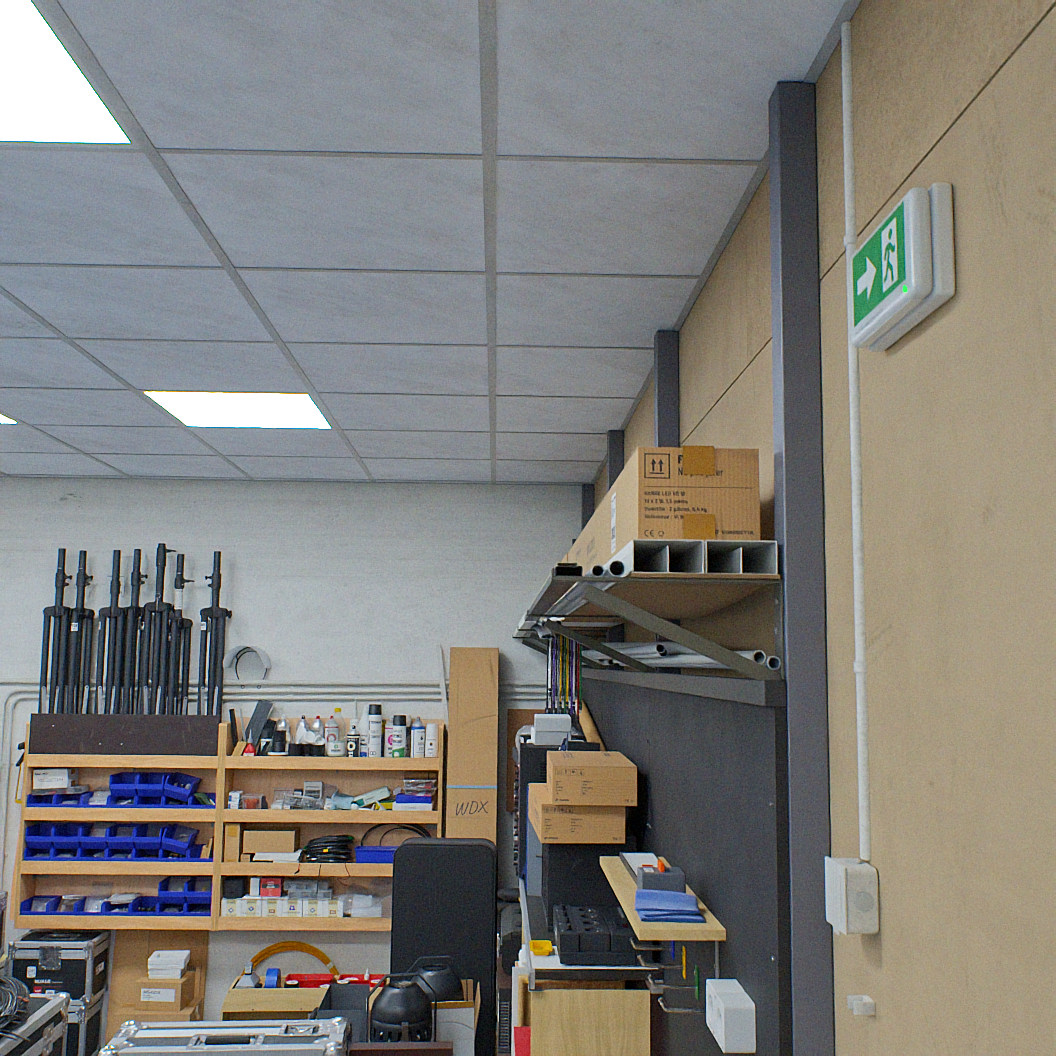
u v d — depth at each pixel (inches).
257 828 213.02
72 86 69.70
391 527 221.34
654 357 120.21
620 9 60.87
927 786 48.95
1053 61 38.62
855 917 54.66
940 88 48.58
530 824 137.67
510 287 106.10
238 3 60.72
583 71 67.28
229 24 62.73
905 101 52.79
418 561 220.68
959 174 46.43
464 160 79.34
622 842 115.20
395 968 167.96
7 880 211.97
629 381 140.85
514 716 217.32
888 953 53.48
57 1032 143.31
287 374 139.32
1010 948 40.90
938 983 47.45
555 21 62.09
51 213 89.70
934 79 49.27
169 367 136.59
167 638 212.61
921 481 50.13
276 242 95.41
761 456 80.73
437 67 67.02
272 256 98.73
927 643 49.17
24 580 218.54
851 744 59.46
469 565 220.81
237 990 195.11
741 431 87.51
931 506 48.94
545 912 124.91
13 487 220.59
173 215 89.82
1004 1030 41.29
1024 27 40.81
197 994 208.13
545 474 210.93
